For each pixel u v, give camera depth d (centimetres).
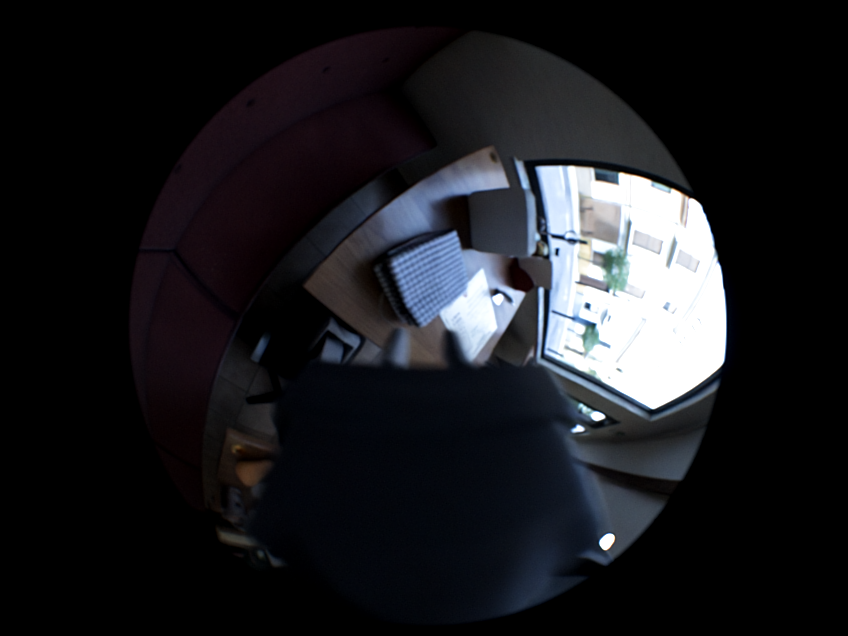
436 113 41.0
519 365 5.7
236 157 13.3
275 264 38.7
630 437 105.4
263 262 35.8
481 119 36.0
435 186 32.1
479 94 25.1
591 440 244.3
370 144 39.3
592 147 19.4
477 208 38.2
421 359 48.2
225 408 58.5
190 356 21.9
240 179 19.5
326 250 83.2
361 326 33.8
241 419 67.7
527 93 16.1
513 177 53.5
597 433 191.6
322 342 67.7
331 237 82.1
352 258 28.1
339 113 26.1
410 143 46.8
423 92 31.3
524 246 33.9
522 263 63.8
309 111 19.0
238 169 17.1
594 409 147.0
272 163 24.0
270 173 25.4
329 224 78.5
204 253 20.4
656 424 53.2
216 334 29.5
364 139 37.1
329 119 25.9
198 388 24.4
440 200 34.3
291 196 33.5
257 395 75.7
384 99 29.9
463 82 21.7
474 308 55.9
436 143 52.5
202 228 16.8
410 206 30.8
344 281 28.6
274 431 87.4
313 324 77.4
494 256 54.3
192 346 22.5
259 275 36.2
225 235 24.0
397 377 5.2
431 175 30.4
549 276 58.2
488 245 41.4
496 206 34.1
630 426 96.8
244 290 34.0
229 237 25.2
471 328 58.7
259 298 66.5
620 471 79.8
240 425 67.1
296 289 79.5
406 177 90.1
